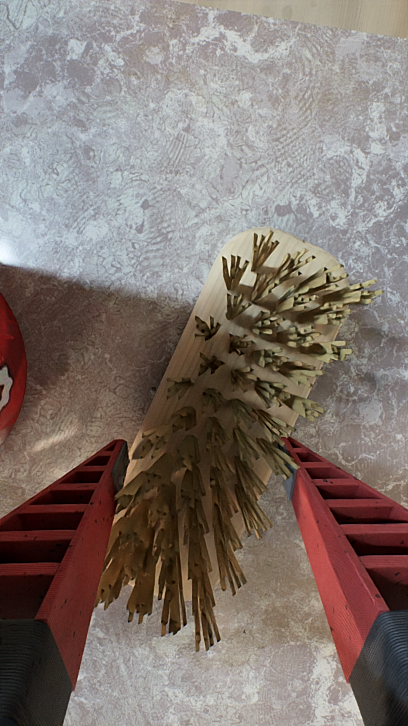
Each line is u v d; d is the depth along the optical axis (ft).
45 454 0.482
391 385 0.487
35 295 0.469
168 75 0.455
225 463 0.356
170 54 0.453
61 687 0.206
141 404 0.481
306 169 0.466
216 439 0.327
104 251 0.467
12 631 0.180
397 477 0.495
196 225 0.467
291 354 0.401
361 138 0.465
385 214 0.472
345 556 0.229
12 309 0.469
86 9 0.448
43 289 0.468
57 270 0.467
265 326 0.358
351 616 0.222
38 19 0.448
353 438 0.490
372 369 0.485
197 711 0.510
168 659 0.505
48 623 0.189
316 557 0.284
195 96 0.457
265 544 0.497
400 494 0.497
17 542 0.244
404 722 0.168
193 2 0.461
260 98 0.459
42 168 0.459
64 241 0.465
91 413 0.480
